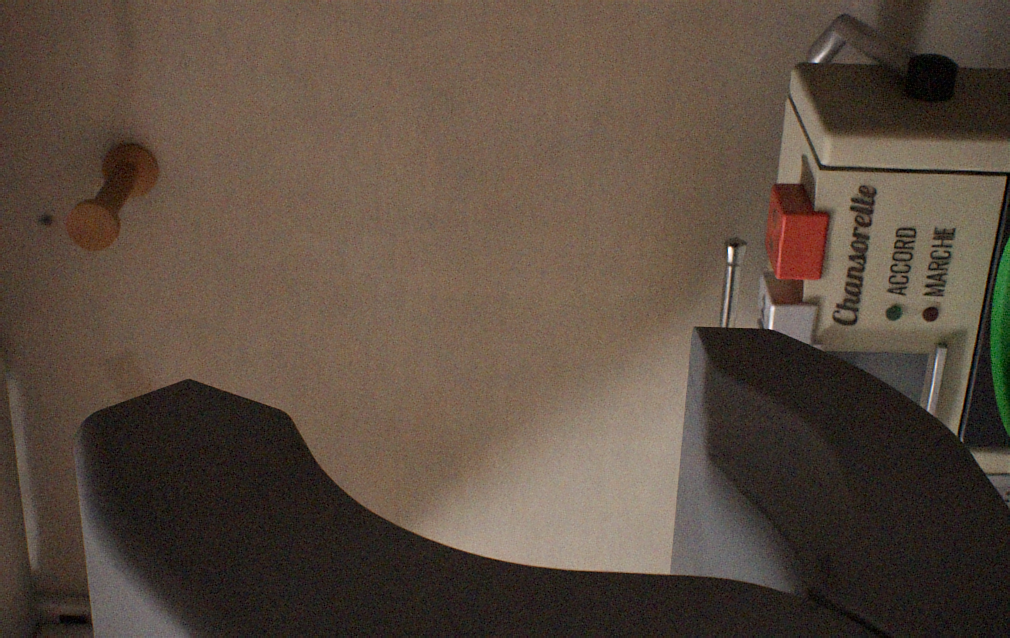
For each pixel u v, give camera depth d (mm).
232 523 158
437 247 731
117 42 689
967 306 581
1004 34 683
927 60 575
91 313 748
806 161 582
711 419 203
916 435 177
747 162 710
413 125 704
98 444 184
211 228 728
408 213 723
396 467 783
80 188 720
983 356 588
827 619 144
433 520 797
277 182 717
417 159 711
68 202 723
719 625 143
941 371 589
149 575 150
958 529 158
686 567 224
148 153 709
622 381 760
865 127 552
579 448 777
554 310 744
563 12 681
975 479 167
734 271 650
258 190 719
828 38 644
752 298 740
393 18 683
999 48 685
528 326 748
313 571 149
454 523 798
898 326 585
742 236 726
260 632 140
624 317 745
